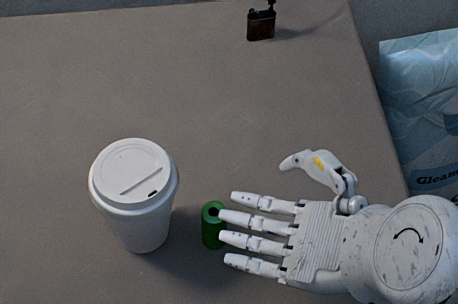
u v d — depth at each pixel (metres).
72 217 0.824
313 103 0.921
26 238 0.808
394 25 1.235
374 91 0.935
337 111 0.915
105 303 0.766
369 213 0.541
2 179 0.851
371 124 0.903
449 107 1.106
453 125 1.137
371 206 0.560
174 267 0.790
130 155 0.720
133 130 0.894
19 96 0.921
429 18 1.233
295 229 0.656
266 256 0.799
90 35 0.982
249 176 0.858
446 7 1.217
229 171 0.861
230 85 0.937
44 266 0.789
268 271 0.660
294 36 0.986
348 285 0.546
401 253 0.480
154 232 0.754
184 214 0.827
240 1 1.023
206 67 0.953
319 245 0.603
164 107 0.915
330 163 0.602
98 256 0.797
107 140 0.885
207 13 1.009
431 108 1.104
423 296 0.458
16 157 0.869
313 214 0.624
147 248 0.785
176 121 0.903
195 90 0.931
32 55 0.960
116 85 0.934
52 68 0.948
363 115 0.911
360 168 0.866
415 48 1.048
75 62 0.955
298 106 0.918
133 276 0.784
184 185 0.850
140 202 0.690
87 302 0.767
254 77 0.945
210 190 0.846
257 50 0.971
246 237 0.684
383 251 0.494
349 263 0.532
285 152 0.878
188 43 0.977
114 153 0.721
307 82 0.941
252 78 0.944
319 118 0.908
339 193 0.596
